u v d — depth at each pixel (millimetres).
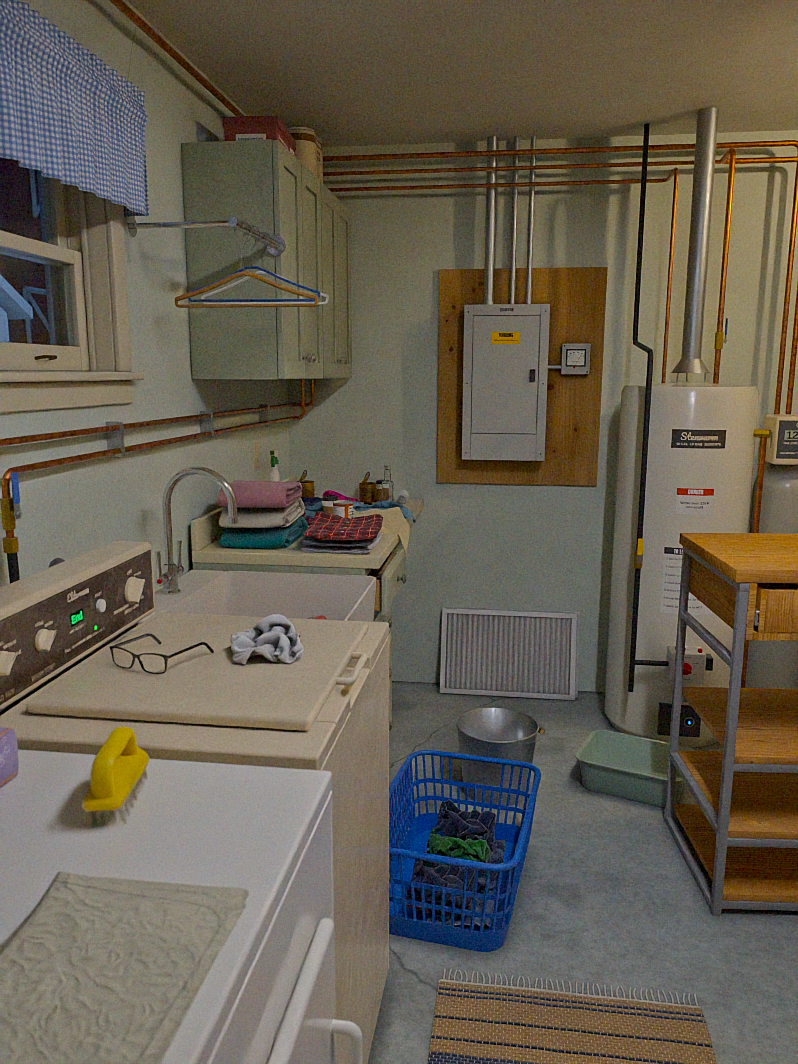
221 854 967
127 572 1796
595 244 3527
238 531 2766
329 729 1308
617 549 3378
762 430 3138
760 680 3487
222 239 2598
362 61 2619
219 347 2665
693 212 3140
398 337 3717
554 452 3700
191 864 947
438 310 3670
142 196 2134
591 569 3796
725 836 2240
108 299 2149
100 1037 685
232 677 1471
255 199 2560
